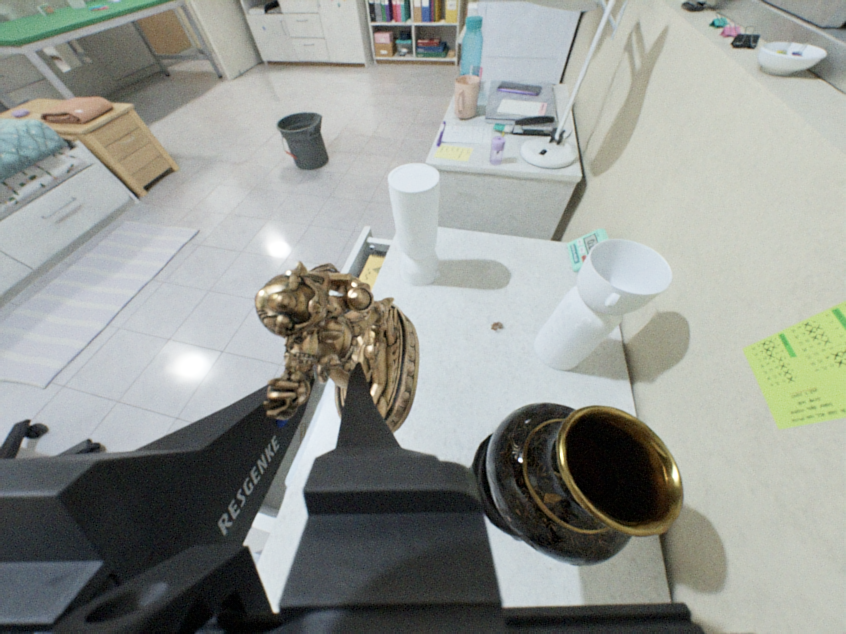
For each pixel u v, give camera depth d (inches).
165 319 56.92
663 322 14.93
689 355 12.89
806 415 8.29
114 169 75.79
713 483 10.74
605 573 11.76
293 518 13.26
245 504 3.26
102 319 57.05
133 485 2.08
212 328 55.20
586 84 36.47
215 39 127.32
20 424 42.83
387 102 115.00
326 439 15.18
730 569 9.62
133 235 72.23
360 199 77.58
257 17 133.44
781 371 9.13
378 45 137.31
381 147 93.79
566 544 7.22
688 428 12.27
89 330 55.63
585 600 11.33
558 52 48.56
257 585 2.12
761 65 12.21
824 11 12.06
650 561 11.91
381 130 100.88
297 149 81.96
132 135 77.34
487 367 17.14
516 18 46.40
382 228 70.24
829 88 11.14
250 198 80.01
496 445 8.95
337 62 142.72
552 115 34.46
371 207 75.31
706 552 10.54
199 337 54.14
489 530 12.72
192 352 52.33
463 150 32.08
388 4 124.83
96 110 71.53
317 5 124.94
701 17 17.80
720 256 12.15
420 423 15.45
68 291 62.07
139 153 80.22
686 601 10.99
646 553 12.06
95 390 48.82
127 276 63.96
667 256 15.51
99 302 59.88
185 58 136.95
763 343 9.81
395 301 20.27
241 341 53.26
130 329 55.86
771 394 9.30
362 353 6.99
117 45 133.25
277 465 3.84
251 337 53.67
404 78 130.09
